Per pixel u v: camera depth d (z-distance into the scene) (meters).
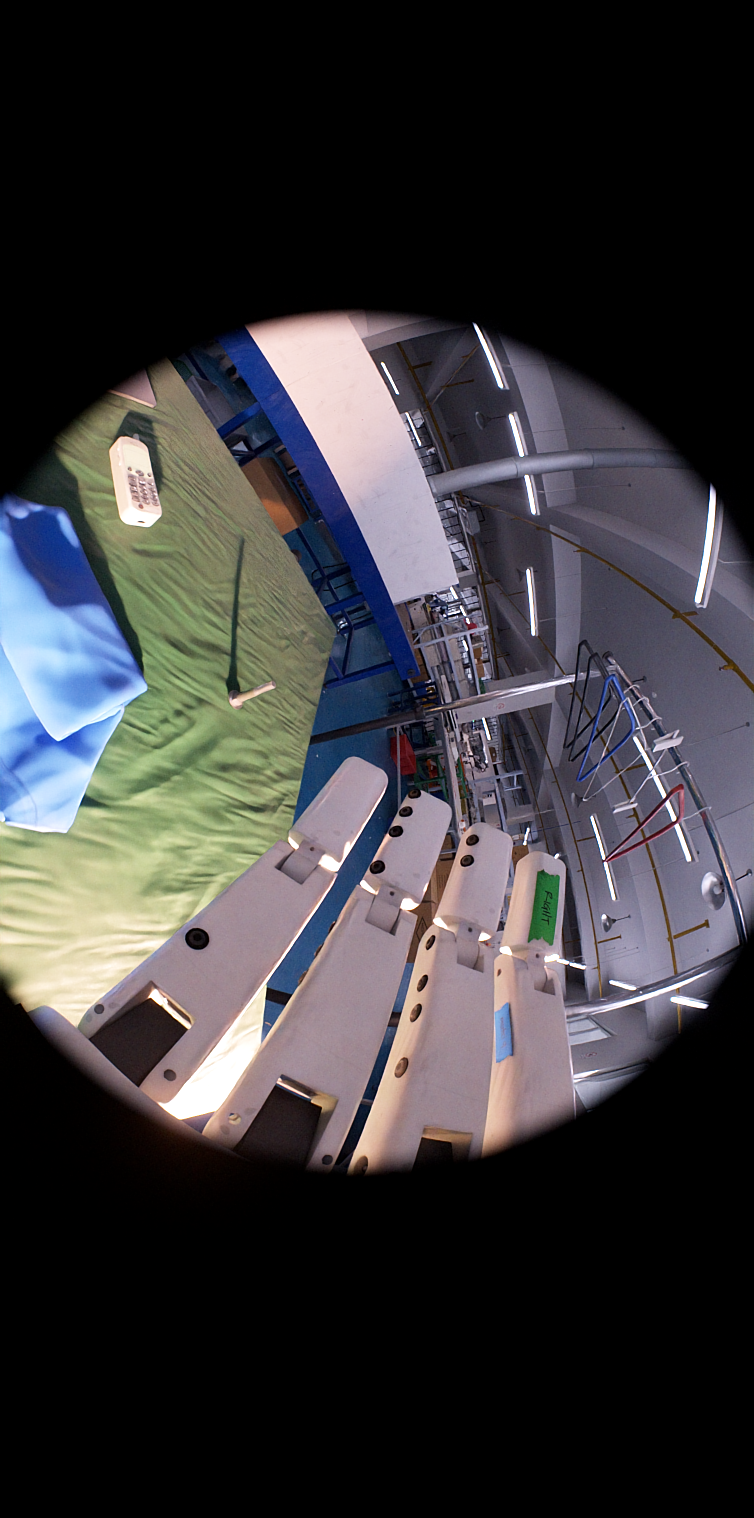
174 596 0.261
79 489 0.133
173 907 0.196
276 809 0.366
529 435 2.355
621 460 0.886
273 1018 1.026
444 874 2.828
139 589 0.217
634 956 3.279
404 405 5.751
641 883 2.959
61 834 0.129
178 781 0.239
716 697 1.638
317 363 0.659
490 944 6.562
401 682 6.143
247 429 1.883
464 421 4.864
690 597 1.320
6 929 0.070
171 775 0.233
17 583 0.086
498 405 3.031
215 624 0.321
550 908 0.056
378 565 1.612
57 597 0.119
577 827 7.074
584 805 6.467
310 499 3.094
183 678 0.265
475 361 2.427
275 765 0.386
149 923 0.170
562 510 2.850
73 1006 0.085
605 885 5.123
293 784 0.415
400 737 4.150
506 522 6.288
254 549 0.425
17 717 0.107
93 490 0.148
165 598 0.249
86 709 0.145
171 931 0.185
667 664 2.394
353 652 3.495
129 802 0.188
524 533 5.502
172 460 0.243
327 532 3.665
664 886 2.706
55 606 0.116
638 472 1.440
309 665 0.542
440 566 1.579
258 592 0.420
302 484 2.931
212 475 0.325
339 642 3.109
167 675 0.246
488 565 10.313
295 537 2.562
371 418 0.917
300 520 1.741
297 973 1.307
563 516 2.831
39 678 0.112
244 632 0.374
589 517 2.426
